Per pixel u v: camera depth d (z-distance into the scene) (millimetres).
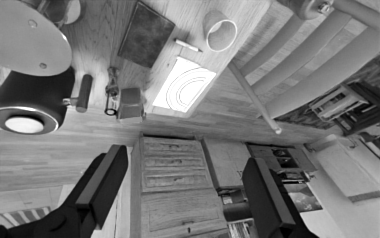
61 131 1768
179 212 1620
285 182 2908
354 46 513
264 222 82
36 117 345
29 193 2759
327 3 275
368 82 2155
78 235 61
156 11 390
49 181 2588
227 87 1727
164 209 1577
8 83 340
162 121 1970
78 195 77
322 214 3180
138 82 534
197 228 1609
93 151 2188
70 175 2581
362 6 497
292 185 2939
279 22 1290
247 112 2179
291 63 642
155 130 2091
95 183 78
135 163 1920
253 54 1466
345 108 2073
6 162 2004
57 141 1884
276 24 1297
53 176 2493
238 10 425
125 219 1788
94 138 1972
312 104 2238
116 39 420
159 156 1908
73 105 388
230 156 2471
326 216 3194
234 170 2340
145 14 384
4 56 248
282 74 660
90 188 76
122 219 1777
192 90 607
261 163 97
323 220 3096
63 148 2008
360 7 498
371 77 2085
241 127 2470
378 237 2792
